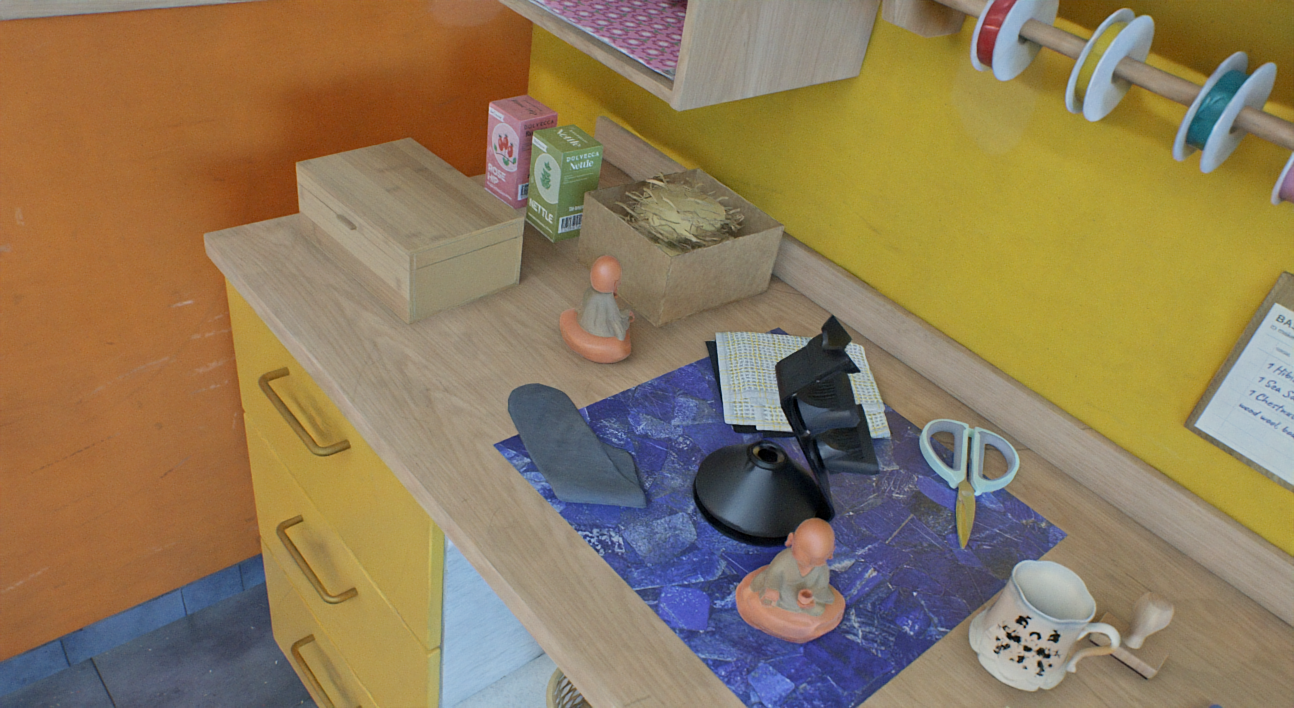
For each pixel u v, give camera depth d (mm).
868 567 920
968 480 1037
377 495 1056
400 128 1521
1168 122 907
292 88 1368
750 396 1075
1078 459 1065
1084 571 965
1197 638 918
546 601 828
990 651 827
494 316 1143
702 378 1112
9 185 1195
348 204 1102
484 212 1136
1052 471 1083
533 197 1301
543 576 849
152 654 1717
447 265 1097
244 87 1322
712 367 1126
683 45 935
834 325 860
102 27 1167
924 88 1085
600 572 863
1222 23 849
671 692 777
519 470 946
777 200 1302
